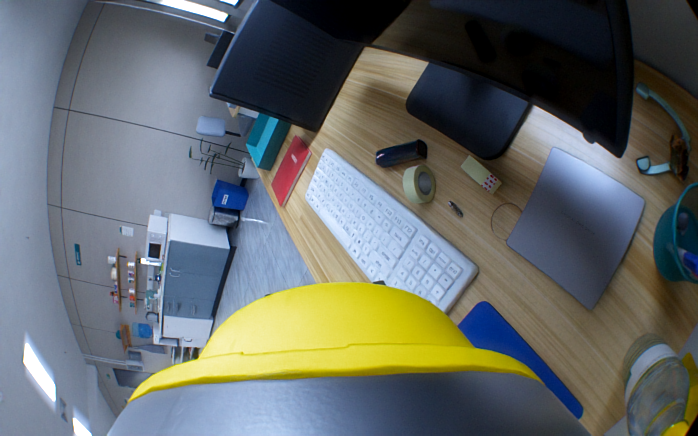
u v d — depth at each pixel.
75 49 1.427
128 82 2.075
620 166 0.189
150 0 1.352
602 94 0.095
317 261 0.615
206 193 3.303
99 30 1.501
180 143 2.796
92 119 2.025
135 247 3.133
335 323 0.050
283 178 0.800
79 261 2.685
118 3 1.422
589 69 0.088
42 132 1.510
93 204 2.508
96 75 1.789
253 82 0.563
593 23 0.056
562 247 0.236
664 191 0.134
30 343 1.219
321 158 0.631
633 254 0.167
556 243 0.243
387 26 0.262
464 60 0.224
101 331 3.424
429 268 0.373
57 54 1.179
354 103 0.613
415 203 0.435
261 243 2.728
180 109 2.582
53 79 1.339
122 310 3.484
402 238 0.413
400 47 0.317
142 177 2.745
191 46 2.237
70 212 2.334
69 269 2.623
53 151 1.846
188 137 2.810
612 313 0.174
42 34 0.715
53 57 1.127
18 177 1.165
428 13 0.173
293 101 0.634
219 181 3.165
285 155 0.821
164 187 2.966
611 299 0.180
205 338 3.900
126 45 1.818
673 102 0.103
